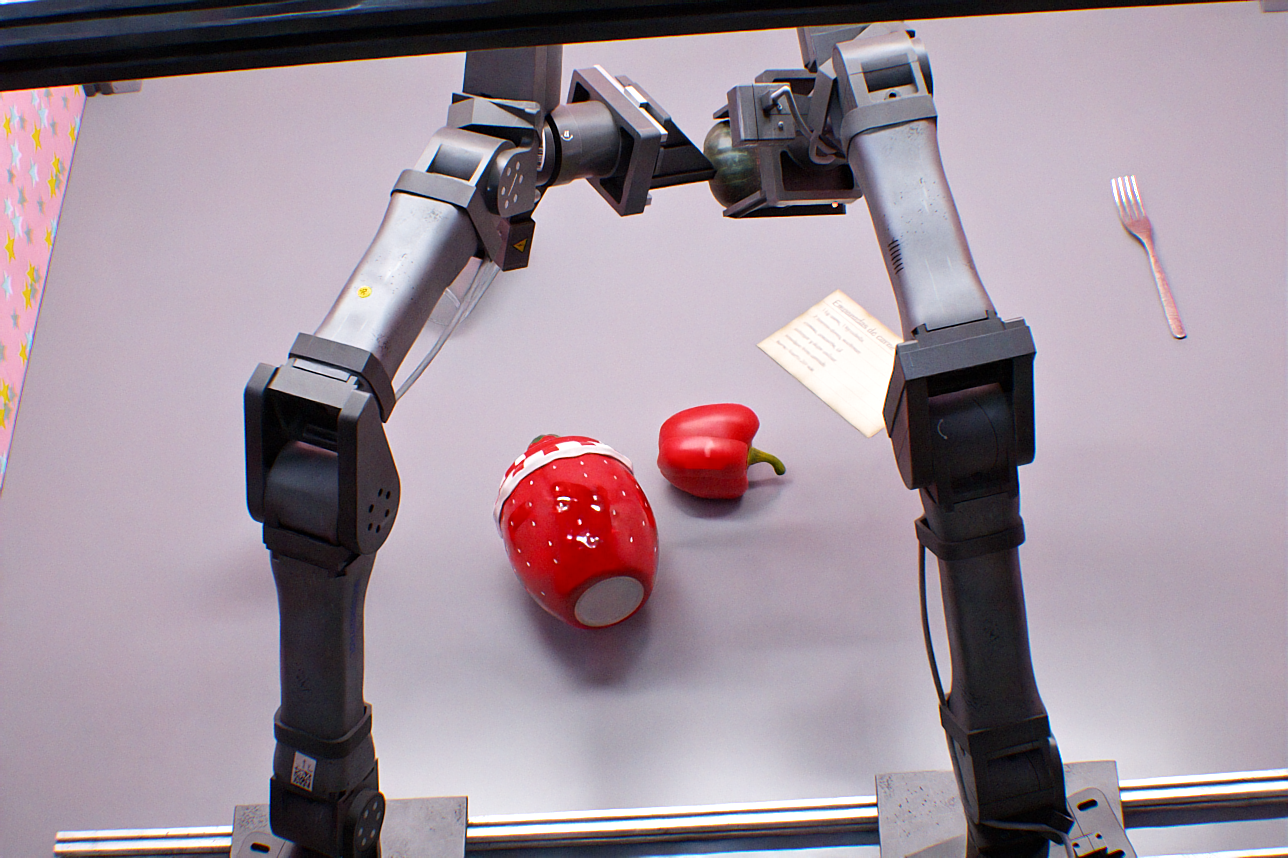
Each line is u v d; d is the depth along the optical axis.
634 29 1.082
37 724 2.014
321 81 2.506
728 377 2.189
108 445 2.209
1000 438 1.609
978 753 1.691
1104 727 1.913
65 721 2.014
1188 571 2.002
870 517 2.072
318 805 1.739
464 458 2.158
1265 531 2.020
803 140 1.803
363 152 2.429
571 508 1.951
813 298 2.242
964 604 1.656
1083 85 2.393
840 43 1.680
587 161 1.801
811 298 2.242
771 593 2.031
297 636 1.674
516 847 1.893
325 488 1.609
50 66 1.100
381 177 2.403
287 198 2.397
